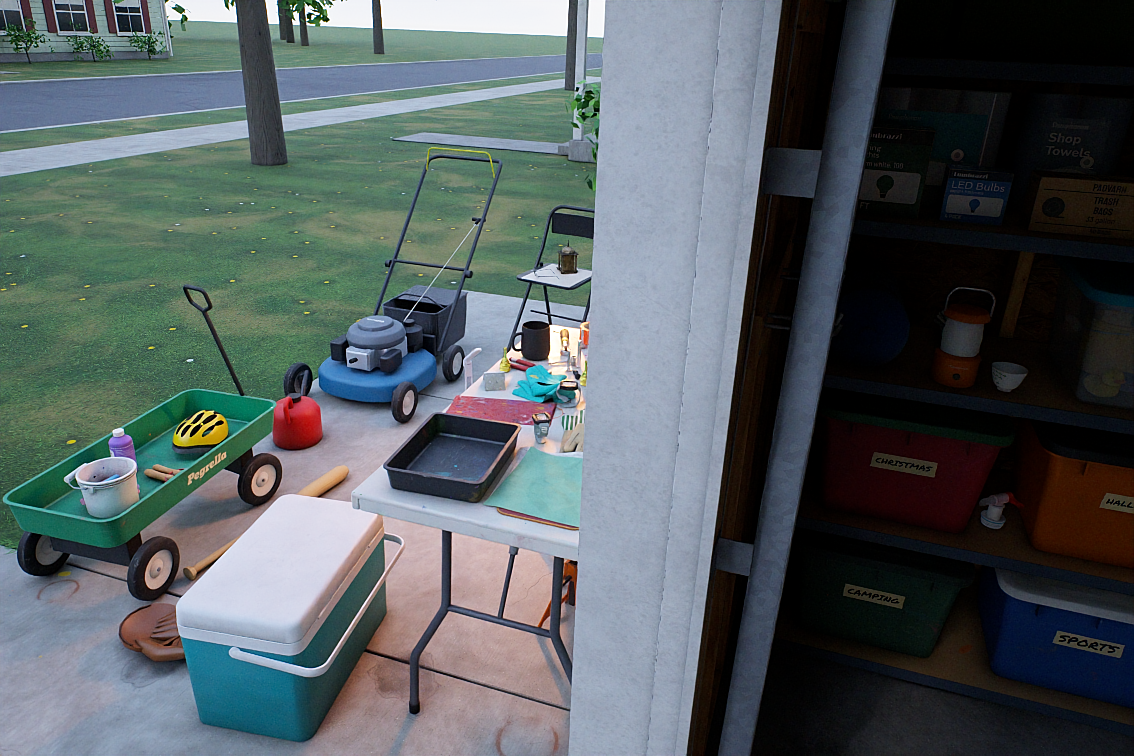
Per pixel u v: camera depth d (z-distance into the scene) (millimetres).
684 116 963
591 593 1273
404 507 1747
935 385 1952
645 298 1063
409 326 4043
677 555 1180
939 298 2478
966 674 2217
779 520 1211
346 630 2198
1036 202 1772
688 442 1107
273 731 2049
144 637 2340
